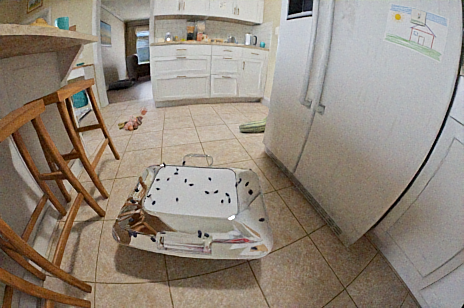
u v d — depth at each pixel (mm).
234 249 437
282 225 690
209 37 2205
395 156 323
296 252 562
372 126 398
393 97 303
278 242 611
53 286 224
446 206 173
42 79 436
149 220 455
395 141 320
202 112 1957
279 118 935
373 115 388
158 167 672
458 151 144
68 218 369
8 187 218
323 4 424
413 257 255
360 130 449
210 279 464
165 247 415
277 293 414
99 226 561
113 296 321
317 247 573
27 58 276
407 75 236
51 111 558
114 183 823
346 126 507
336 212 575
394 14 190
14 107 262
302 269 491
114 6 2634
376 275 375
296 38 648
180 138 1355
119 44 4244
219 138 1396
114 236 407
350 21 353
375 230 475
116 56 4146
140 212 467
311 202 777
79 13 1159
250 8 1840
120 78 4795
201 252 418
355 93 441
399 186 307
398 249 336
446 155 193
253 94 2380
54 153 360
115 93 3108
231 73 2089
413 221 304
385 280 334
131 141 1261
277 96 916
